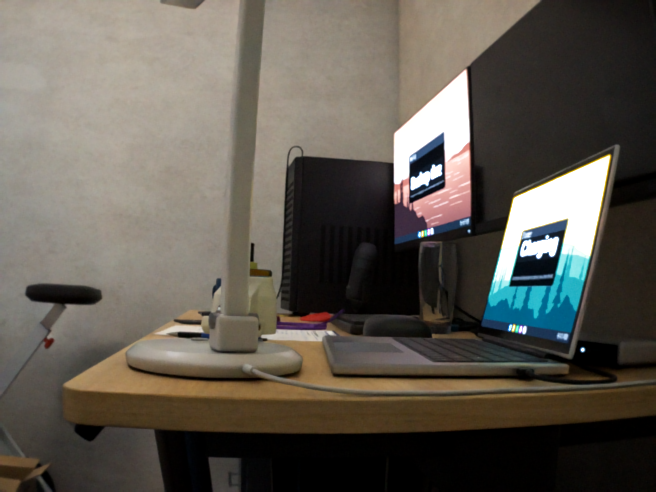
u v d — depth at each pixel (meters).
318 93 2.406
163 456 0.915
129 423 0.387
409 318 0.911
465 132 1.118
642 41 0.580
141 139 2.286
